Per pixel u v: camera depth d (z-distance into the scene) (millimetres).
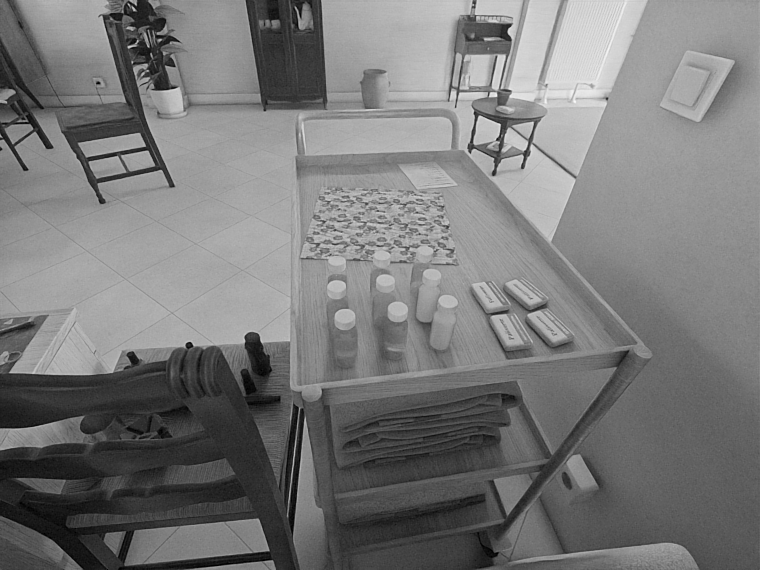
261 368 889
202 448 492
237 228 2252
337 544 742
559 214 2493
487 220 775
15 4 3379
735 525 581
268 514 709
